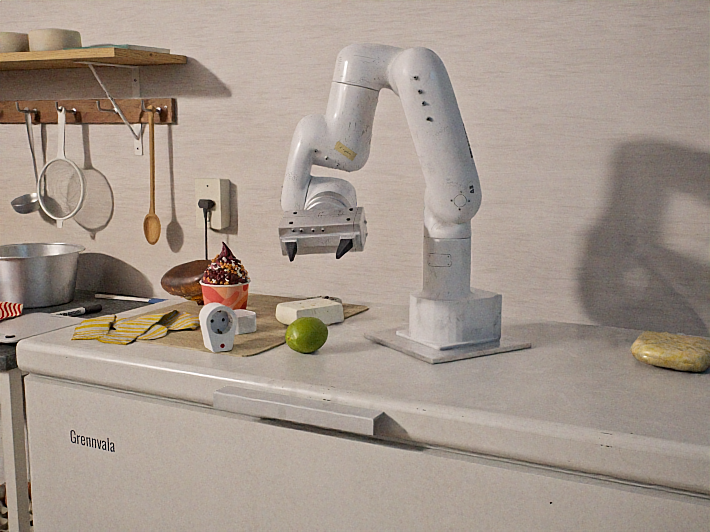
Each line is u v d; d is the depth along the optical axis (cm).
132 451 141.0
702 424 107.6
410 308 146.0
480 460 114.3
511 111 174.8
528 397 118.2
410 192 187.4
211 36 205.1
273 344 145.2
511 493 111.6
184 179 214.6
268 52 198.7
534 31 170.5
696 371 130.0
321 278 200.6
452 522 116.1
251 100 202.5
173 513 138.8
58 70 228.5
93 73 204.1
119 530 144.8
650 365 134.1
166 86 213.2
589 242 171.4
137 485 141.5
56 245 226.2
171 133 214.5
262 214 205.6
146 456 139.7
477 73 177.0
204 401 132.2
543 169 173.5
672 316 166.1
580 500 107.5
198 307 174.6
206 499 135.2
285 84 197.8
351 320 164.7
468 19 176.2
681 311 165.3
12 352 168.0
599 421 108.6
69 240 235.2
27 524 176.6
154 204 213.5
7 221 245.1
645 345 132.0
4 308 191.5
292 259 125.9
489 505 113.3
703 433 104.4
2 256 221.5
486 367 132.8
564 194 172.3
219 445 132.5
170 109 211.6
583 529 107.9
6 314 191.7
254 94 201.9
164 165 216.9
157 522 140.6
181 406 136.0
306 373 129.4
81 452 146.4
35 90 233.2
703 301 163.2
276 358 137.7
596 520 107.0
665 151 162.6
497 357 138.5
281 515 129.0
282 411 121.4
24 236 242.8
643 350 131.5
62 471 149.1
